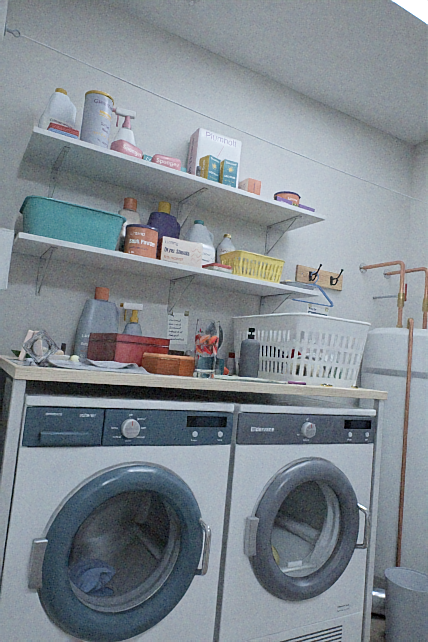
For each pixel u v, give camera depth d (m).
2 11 0.960
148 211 2.013
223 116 2.217
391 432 2.192
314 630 1.527
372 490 1.676
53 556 1.095
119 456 1.224
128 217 1.873
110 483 1.168
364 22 1.920
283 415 1.489
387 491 2.169
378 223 2.721
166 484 1.240
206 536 1.251
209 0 1.882
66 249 1.598
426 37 1.972
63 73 1.853
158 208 1.965
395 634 1.639
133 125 1.991
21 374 1.094
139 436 1.249
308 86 2.396
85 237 1.598
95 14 1.925
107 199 1.925
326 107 2.547
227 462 1.385
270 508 1.406
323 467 1.515
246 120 2.282
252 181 2.057
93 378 1.177
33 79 1.796
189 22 2.017
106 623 1.156
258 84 2.325
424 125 2.662
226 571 1.371
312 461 1.514
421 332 2.203
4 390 1.596
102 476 1.177
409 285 2.797
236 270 1.924
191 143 2.060
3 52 1.746
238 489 1.401
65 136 1.564
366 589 1.644
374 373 2.303
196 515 1.283
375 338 2.329
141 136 2.008
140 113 2.009
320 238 2.495
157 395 1.441
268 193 2.334
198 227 1.994
